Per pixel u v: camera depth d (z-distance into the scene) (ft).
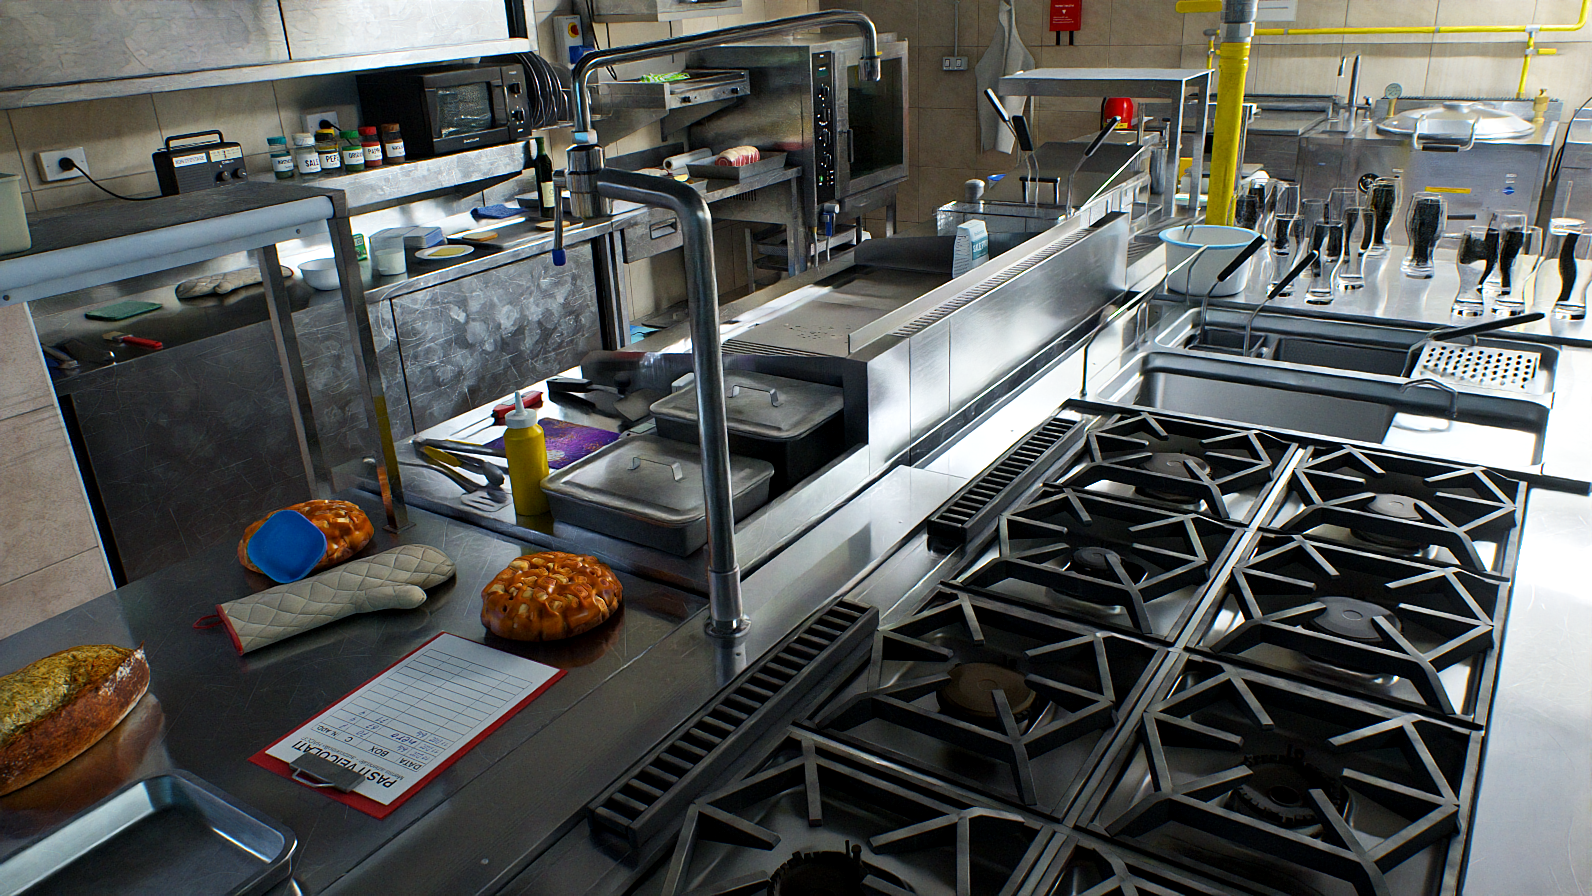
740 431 6.411
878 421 6.556
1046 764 4.605
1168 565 5.550
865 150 19.619
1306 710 4.462
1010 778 4.537
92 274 4.762
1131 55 21.326
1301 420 8.064
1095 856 3.840
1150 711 4.396
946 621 5.188
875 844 3.800
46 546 8.842
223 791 4.129
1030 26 22.185
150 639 5.395
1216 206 11.360
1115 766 4.253
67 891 3.879
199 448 10.147
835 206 17.299
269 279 6.190
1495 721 4.419
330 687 4.951
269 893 3.830
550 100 14.330
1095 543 6.317
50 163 10.645
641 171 16.623
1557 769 4.150
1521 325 8.565
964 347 7.359
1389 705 4.543
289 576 5.795
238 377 10.333
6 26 9.080
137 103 11.299
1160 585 5.317
